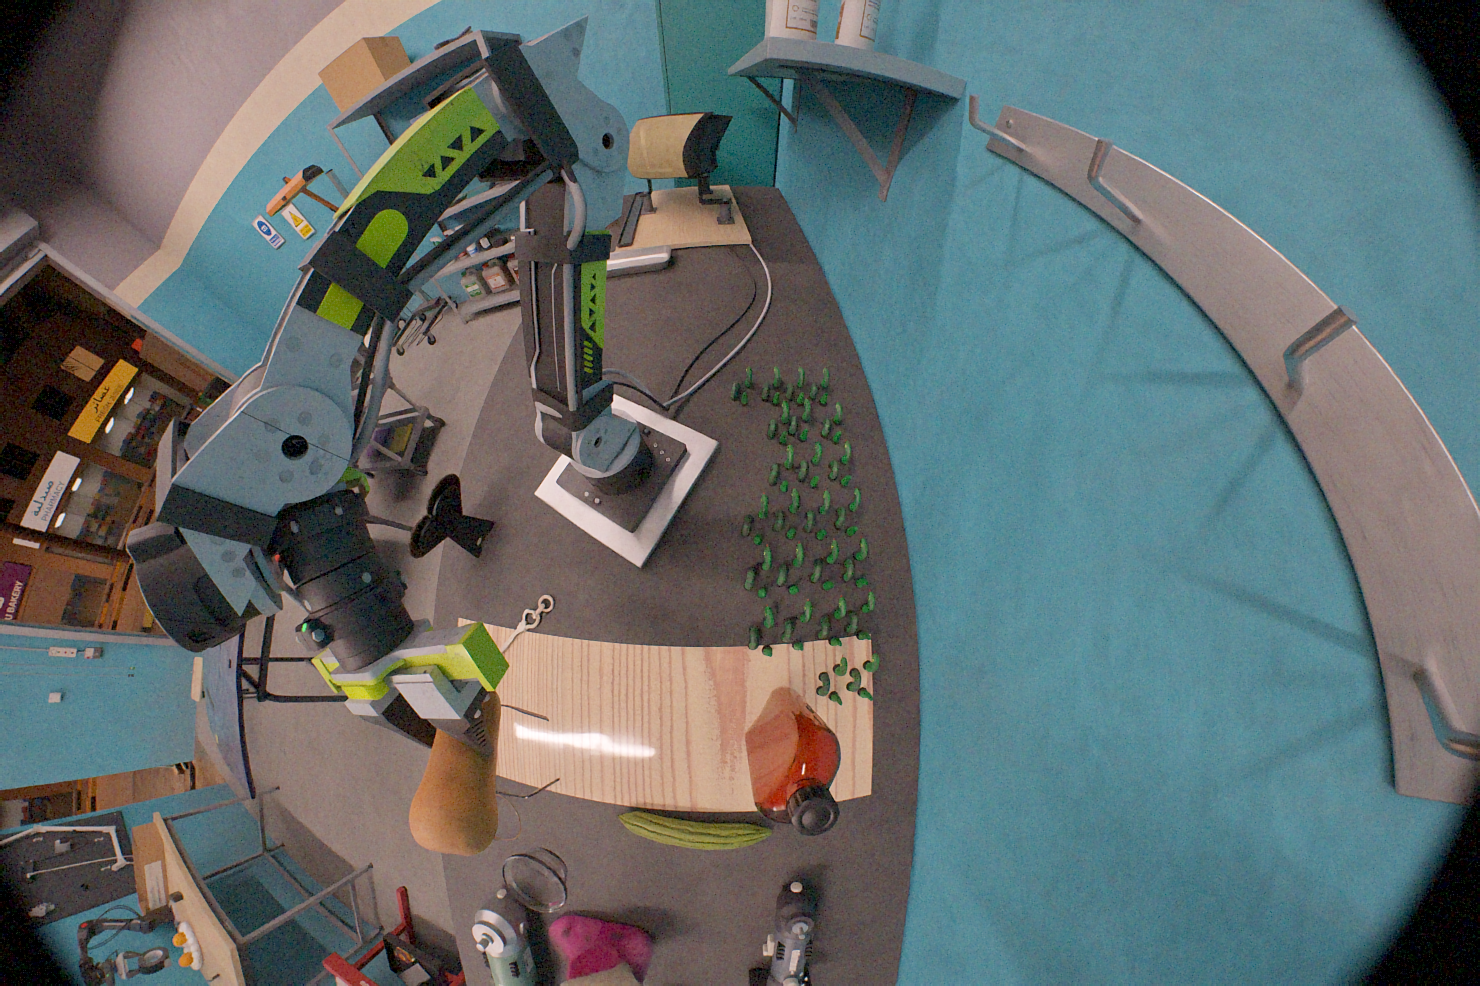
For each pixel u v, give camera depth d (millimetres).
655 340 560
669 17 400
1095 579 127
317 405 69
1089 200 85
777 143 870
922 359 355
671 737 312
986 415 251
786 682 338
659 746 307
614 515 399
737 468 452
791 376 517
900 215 321
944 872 162
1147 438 92
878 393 498
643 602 383
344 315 67
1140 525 97
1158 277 64
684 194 867
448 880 175
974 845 148
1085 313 121
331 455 81
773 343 550
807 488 438
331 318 63
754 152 895
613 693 335
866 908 182
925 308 326
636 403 502
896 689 324
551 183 138
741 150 889
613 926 172
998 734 182
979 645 243
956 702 256
